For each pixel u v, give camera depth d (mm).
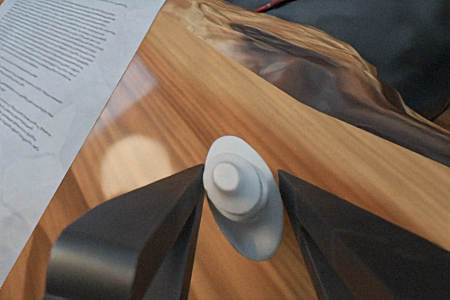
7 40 329
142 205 82
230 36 226
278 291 137
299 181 100
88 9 303
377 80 181
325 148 160
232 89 198
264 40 218
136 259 59
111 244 63
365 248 60
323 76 185
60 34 299
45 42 301
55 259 63
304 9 528
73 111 240
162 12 261
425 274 51
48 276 62
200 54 223
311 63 193
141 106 218
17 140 246
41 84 271
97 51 266
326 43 214
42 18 326
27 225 202
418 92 400
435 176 138
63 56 280
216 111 195
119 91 233
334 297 76
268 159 168
